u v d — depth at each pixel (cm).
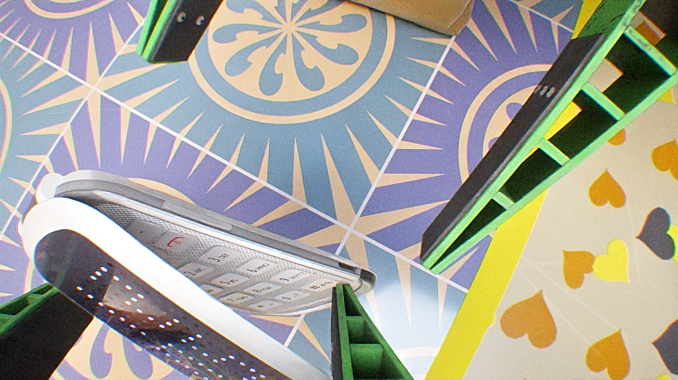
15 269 28.2
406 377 8.4
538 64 32.0
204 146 30.5
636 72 8.9
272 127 30.8
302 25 33.2
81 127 31.2
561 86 8.2
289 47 32.7
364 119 30.9
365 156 30.1
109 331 27.0
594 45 7.7
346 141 30.5
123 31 33.6
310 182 29.7
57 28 34.0
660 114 31.1
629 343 26.3
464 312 27.3
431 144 30.3
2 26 34.5
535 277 27.9
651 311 26.9
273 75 32.0
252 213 29.2
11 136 31.2
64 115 31.5
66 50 33.3
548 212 29.1
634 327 26.6
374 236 28.6
